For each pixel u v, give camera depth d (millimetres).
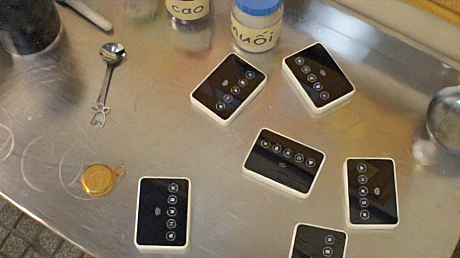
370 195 791
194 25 923
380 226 775
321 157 815
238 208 802
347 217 781
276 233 787
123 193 812
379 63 893
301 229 773
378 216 779
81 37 917
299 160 813
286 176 804
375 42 887
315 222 793
